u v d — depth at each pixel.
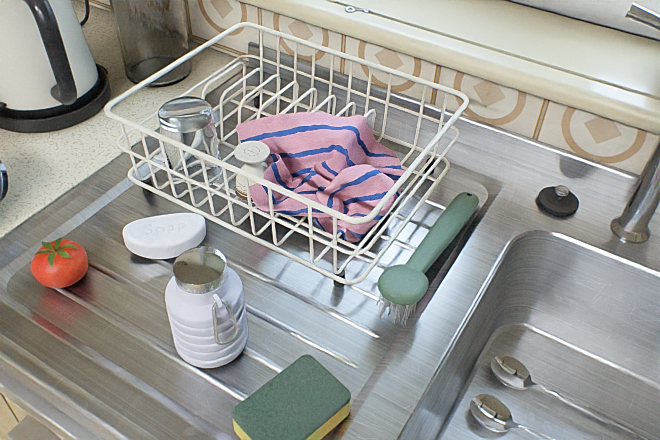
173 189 0.764
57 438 0.806
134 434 0.571
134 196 0.817
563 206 0.807
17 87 0.857
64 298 0.692
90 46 1.079
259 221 0.790
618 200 0.831
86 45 0.912
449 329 0.670
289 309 0.691
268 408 0.566
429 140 0.916
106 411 0.587
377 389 0.615
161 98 0.970
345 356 0.647
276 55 1.003
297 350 0.652
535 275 0.829
